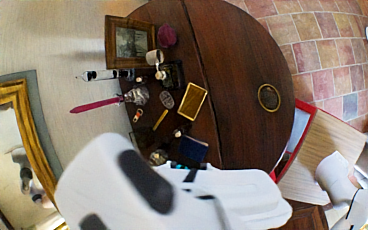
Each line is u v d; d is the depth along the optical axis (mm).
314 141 375
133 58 461
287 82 367
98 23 605
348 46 492
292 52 821
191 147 551
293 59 832
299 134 734
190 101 527
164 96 562
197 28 451
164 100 565
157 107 599
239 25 390
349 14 346
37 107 313
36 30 304
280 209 85
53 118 385
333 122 321
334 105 710
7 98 206
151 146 667
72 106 465
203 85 495
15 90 233
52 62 390
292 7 697
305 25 693
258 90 399
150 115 625
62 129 412
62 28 418
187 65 502
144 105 626
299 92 867
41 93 348
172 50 511
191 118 540
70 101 459
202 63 483
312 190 392
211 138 528
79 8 486
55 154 347
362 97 492
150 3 496
